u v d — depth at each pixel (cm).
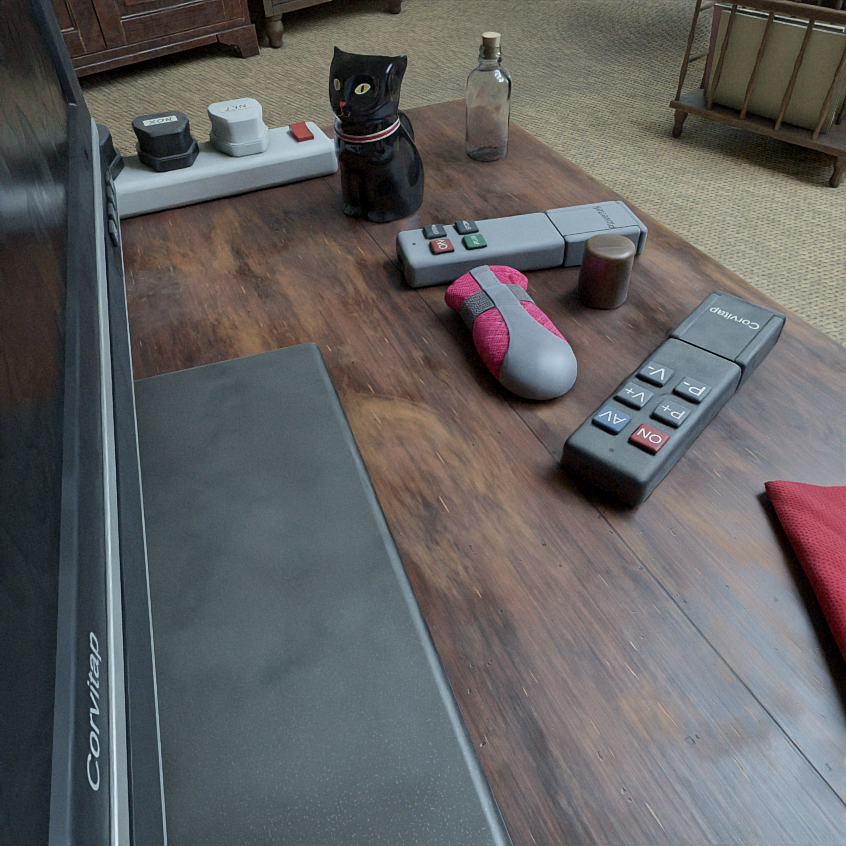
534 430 40.6
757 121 162.3
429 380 43.9
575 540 35.0
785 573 33.5
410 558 34.4
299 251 55.2
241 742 26.3
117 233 45.0
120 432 30.2
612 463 35.6
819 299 127.0
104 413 28.1
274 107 197.5
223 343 47.0
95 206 40.6
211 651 28.9
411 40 237.2
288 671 28.2
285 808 24.7
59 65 43.3
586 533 35.3
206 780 25.4
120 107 199.0
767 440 39.6
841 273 132.8
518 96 199.8
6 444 18.2
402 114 58.2
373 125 52.6
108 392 29.7
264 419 38.6
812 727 28.4
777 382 43.1
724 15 156.6
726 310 44.5
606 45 229.0
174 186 59.0
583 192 61.2
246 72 217.9
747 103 160.8
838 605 30.7
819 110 154.0
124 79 214.9
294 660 28.5
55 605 18.8
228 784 25.3
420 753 25.8
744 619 31.8
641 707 29.0
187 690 27.7
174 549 32.5
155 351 46.5
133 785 19.7
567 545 34.8
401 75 51.9
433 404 42.3
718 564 33.9
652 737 28.2
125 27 200.0
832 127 158.8
